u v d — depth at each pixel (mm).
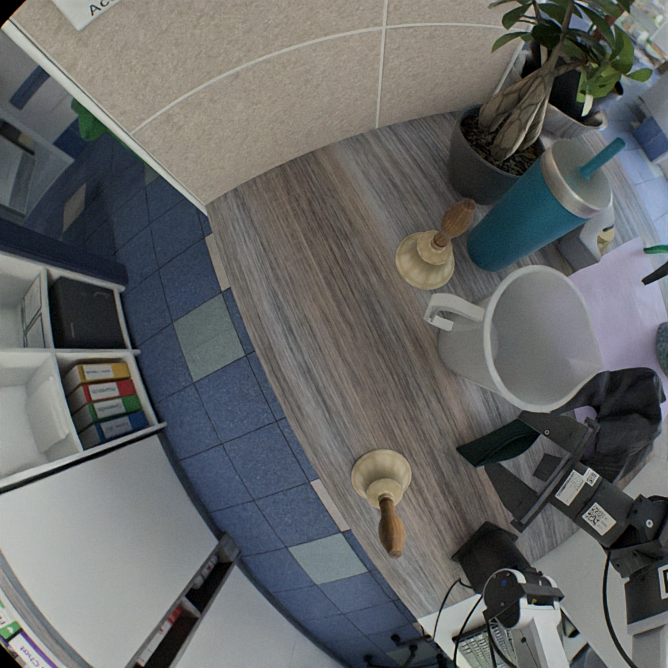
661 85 781
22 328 559
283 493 1070
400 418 346
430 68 257
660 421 253
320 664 801
